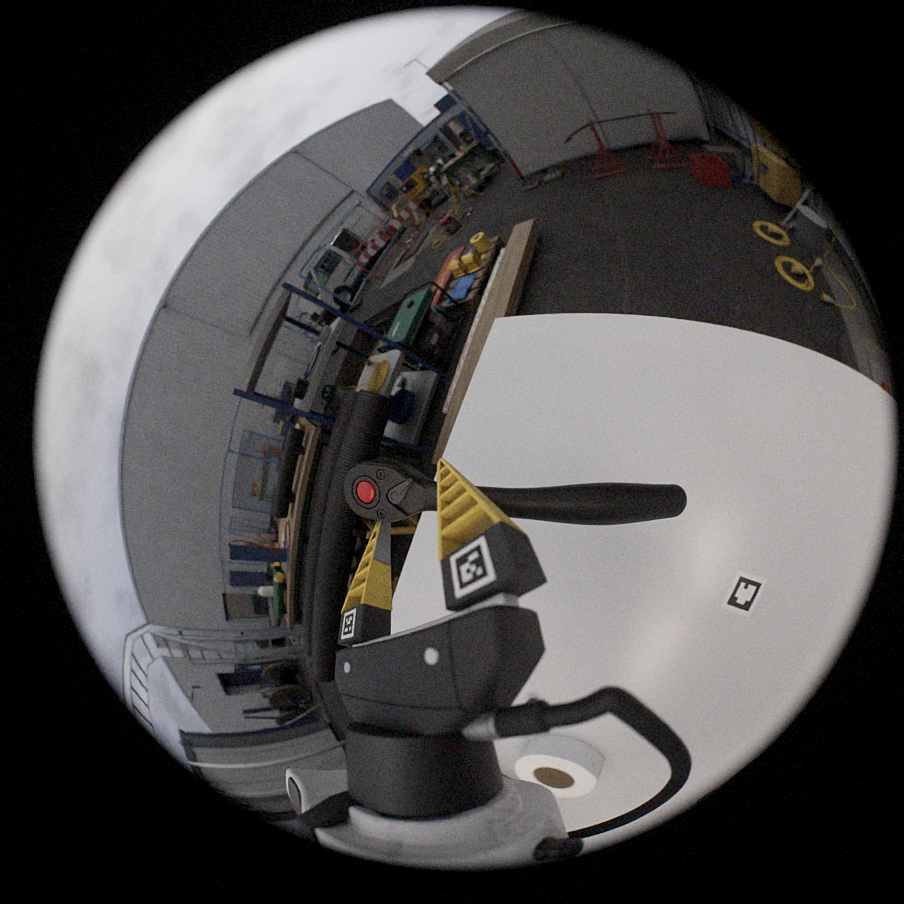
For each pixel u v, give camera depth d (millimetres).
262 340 806
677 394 242
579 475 318
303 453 1136
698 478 203
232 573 6047
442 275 2091
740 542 140
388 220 6245
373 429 901
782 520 102
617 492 125
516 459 394
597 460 305
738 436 171
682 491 119
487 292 1670
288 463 1087
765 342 141
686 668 119
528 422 397
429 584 440
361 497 146
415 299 1626
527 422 398
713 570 155
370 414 888
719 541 162
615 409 303
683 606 165
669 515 119
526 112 961
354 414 889
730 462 175
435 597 420
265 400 884
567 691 205
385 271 4802
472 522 96
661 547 213
